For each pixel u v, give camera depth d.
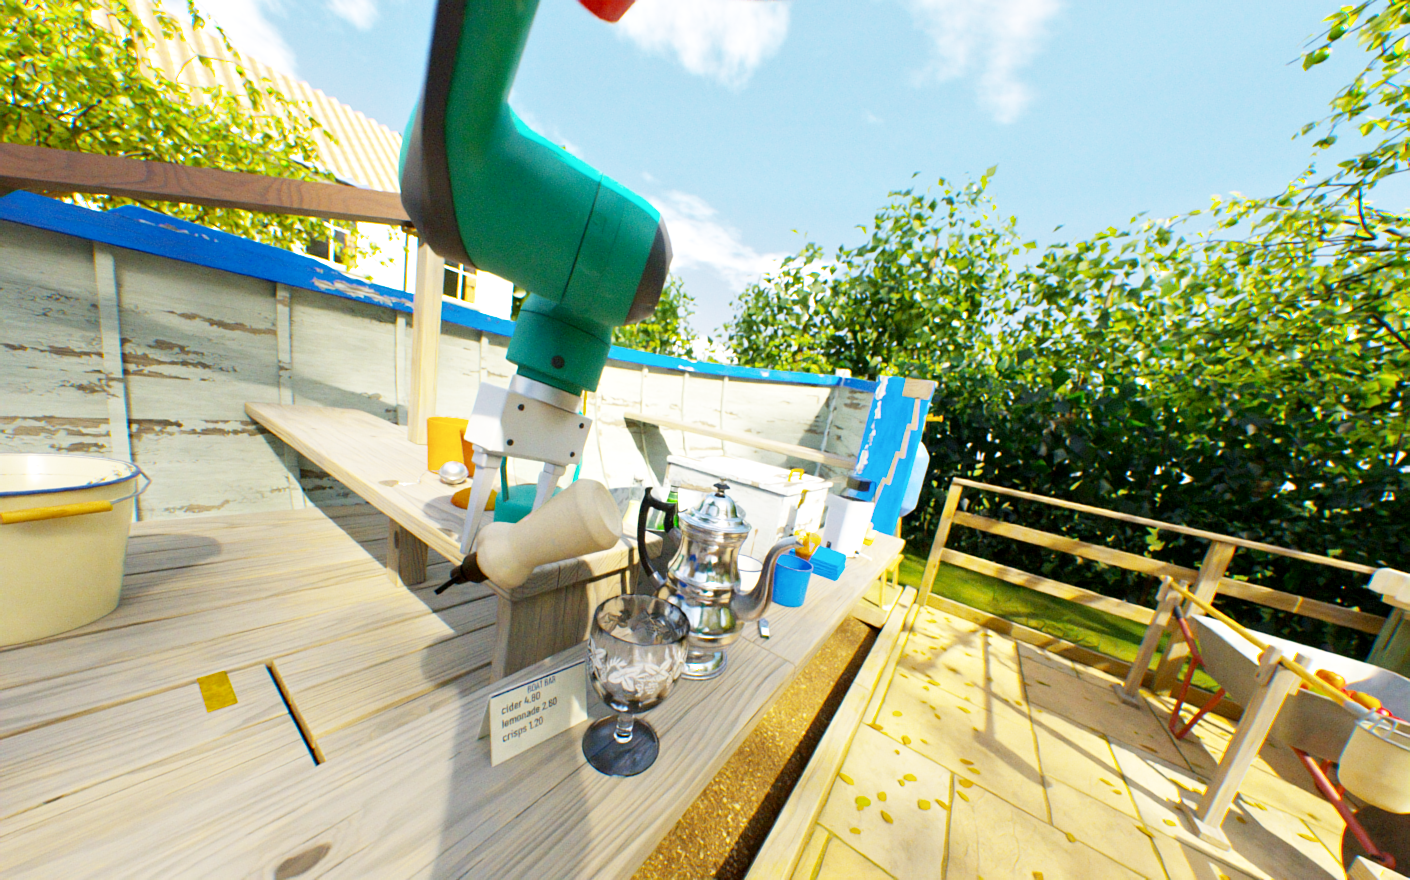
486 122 0.222
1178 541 3.491
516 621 0.524
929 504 5.233
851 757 1.585
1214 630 1.939
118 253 1.016
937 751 1.697
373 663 0.701
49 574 0.613
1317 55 2.371
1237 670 1.775
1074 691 2.355
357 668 0.683
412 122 0.233
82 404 1.003
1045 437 4.016
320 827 0.307
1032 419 4.504
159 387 1.094
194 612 0.746
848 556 1.175
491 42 0.186
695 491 1.356
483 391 0.357
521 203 0.257
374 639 0.757
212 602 0.775
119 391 1.033
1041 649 2.816
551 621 0.573
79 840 0.406
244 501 1.199
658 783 0.391
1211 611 1.859
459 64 0.195
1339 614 2.134
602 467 2.258
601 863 0.317
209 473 1.154
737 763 1.397
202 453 1.154
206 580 0.837
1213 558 2.334
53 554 0.610
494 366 1.826
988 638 2.838
